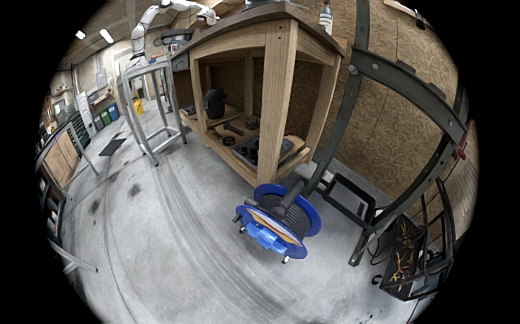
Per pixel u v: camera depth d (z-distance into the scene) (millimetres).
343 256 505
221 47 405
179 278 399
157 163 943
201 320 246
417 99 159
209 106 1096
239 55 834
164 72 1659
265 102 413
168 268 423
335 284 392
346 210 558
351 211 579
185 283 387
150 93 2831
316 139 879
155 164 925
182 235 580
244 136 1000
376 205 691
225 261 512
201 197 777
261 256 544
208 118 1242
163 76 1762
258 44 298
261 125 484
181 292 343
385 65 202
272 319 288
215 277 443
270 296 387
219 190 828
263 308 338
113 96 1784
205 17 562
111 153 1033
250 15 199
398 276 208
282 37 238
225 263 505
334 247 555
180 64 773
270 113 422
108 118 1868
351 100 390
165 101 2556
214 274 454
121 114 2368
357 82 332
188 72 1328
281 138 477
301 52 327
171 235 566
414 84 142
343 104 425
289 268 494
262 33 263
